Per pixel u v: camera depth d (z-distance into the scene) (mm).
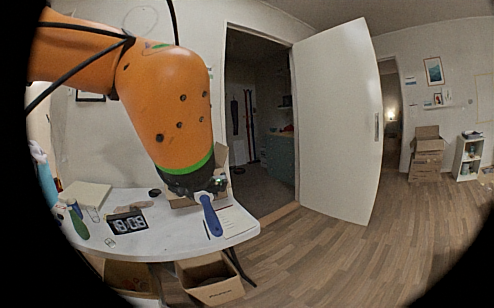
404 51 1626
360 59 1053
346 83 1165
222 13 1088
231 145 3110
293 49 1705
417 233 384
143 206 396
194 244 291
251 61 3451
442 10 688
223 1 1096
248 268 561
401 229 559
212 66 1018
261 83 3445
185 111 110
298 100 1587
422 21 1161
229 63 3261
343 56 1176
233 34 2108
